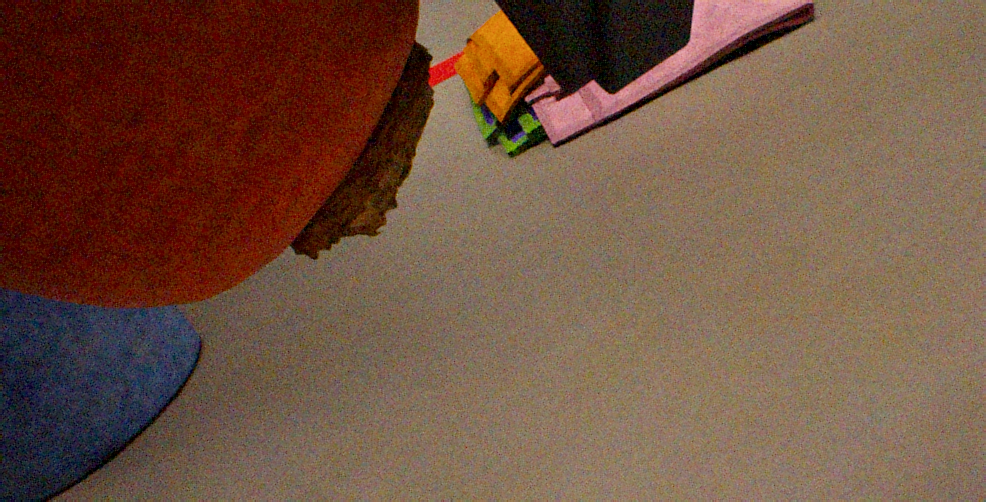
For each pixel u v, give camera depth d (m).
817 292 0.243
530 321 0.288
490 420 0.256
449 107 0.483
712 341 0.244
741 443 0.211
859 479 0.190
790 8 0.379
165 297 0.055
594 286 0.289
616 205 0.325
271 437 0.296
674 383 0.237
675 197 0.313
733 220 0.287
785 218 0.276
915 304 0.224
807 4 0.379
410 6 0.056
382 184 0.060
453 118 0.467
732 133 0.333
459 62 0.465
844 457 0.196
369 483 0.256
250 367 0.341
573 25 0.050
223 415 0.320
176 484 0.296
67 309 0.316
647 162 0.341
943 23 0.335
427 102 0.062
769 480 0.199
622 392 0.243
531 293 0.301
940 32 0.330
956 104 0.288
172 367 0.347
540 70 0.393
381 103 0.055
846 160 0.288
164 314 0.354
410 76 0.059
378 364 0.305
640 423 0.230
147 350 0.339
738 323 0.246
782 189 0.289
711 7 0.386
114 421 0.327
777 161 0.304
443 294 0.325
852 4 0.380
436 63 0.559
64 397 0.317
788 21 0.380
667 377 0.240
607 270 0.293
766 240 0.271
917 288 0.228
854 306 0.233
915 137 0.282
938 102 0.293
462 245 0.349
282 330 0.354
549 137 0.386
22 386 0.309
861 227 0.257
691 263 0.277
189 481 0.295
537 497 0.224
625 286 0.282
